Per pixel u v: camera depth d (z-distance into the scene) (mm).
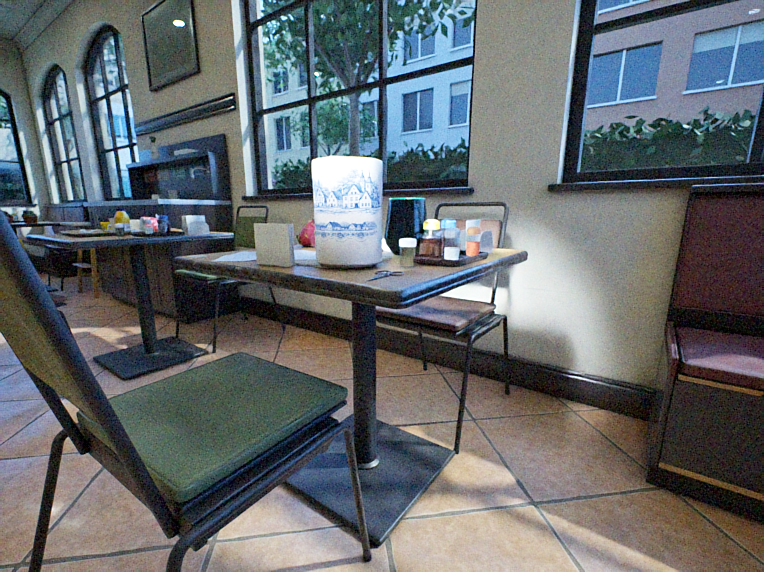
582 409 1594
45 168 5665
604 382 1576
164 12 3013
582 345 1615
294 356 2177
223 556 918
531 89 1552
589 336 1592
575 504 1079
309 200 2441
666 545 947
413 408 1603
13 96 5347
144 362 2032
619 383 1542
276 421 672
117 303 3427
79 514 1046
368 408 1155
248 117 2754
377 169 755
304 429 708
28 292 367
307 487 1113
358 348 1112
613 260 1489
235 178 2874
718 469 1019
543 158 1572
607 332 1548
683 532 985
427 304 1489
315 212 779
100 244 1578
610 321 1535
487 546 945
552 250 1617
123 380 1871
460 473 1207
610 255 1492
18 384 1830
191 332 2612
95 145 4593
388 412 1572
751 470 978
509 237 1716
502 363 1828
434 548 939
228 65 2679
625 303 1492
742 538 967
